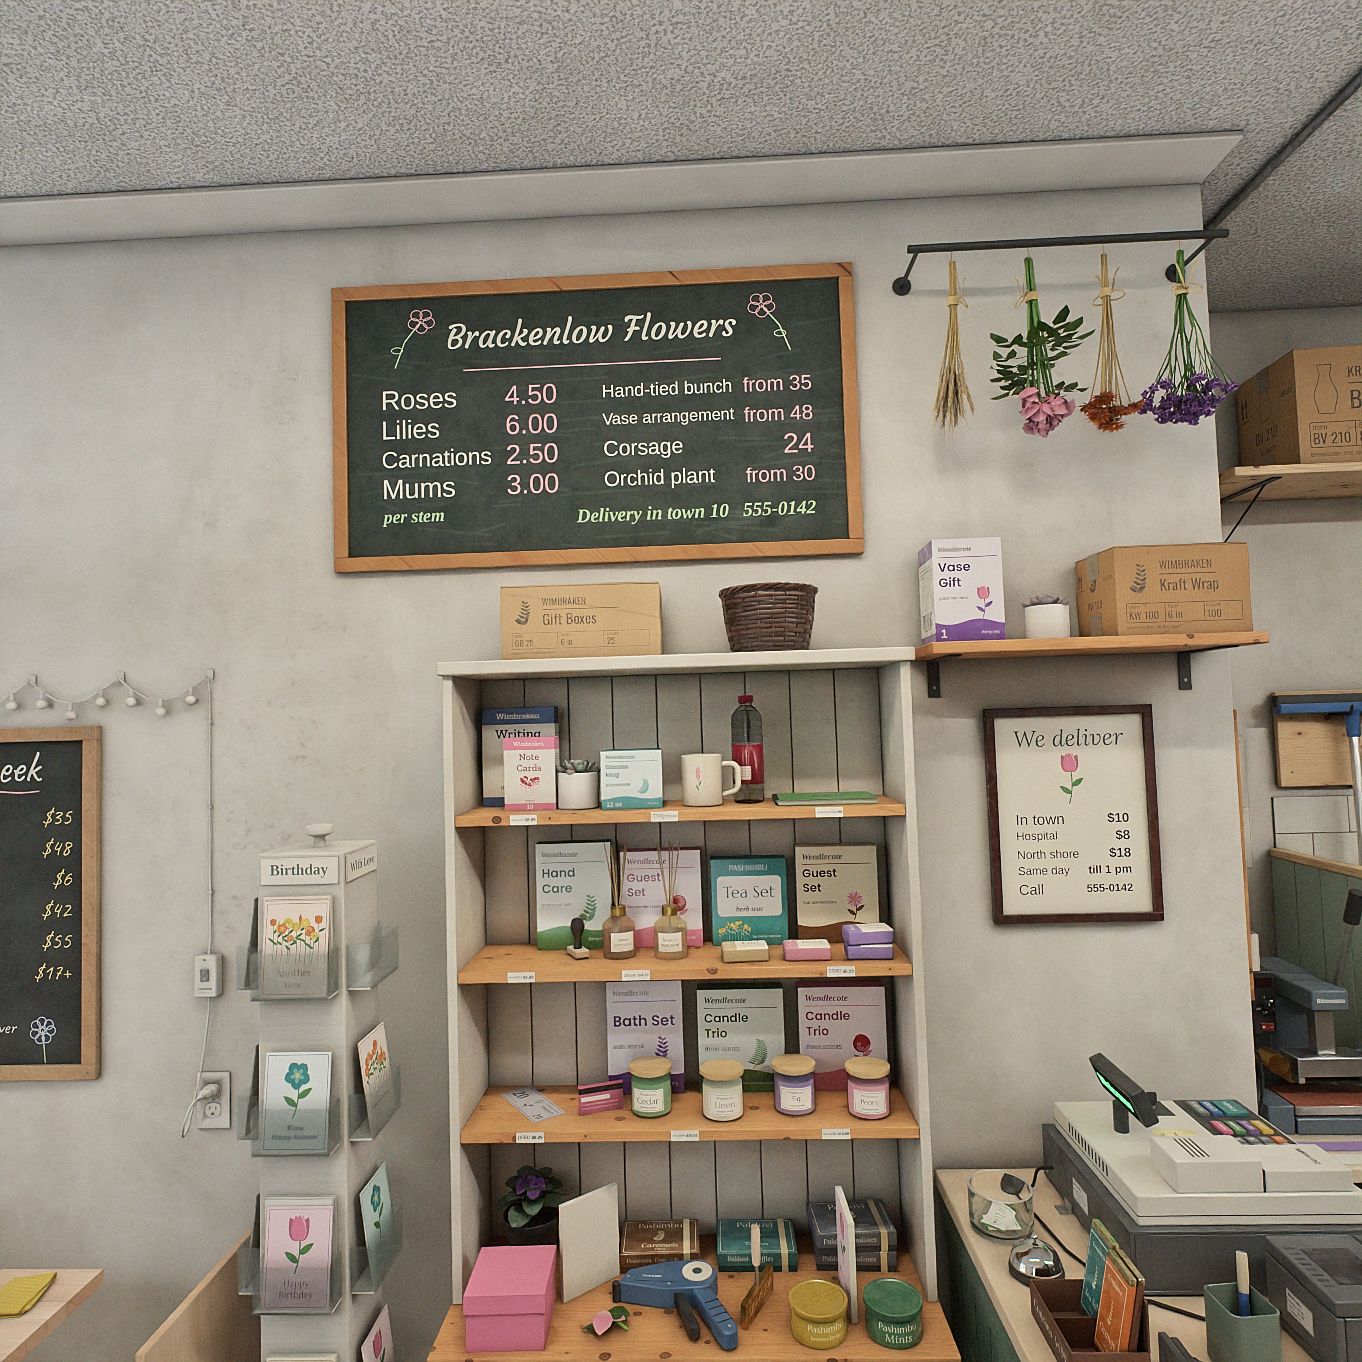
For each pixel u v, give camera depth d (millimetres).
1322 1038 1920
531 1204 1645
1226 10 1394
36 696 1880
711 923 1774
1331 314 2464
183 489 1889
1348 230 2061
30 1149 1833
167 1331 1463
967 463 1824
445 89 1515
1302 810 2394
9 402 1915
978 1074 1763
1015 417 1825
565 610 1620
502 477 1850
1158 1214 1362
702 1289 1530
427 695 1846
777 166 1732
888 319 1846
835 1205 1709
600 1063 1769
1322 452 2172
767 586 1603
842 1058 1705
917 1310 1428
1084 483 1813
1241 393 2419
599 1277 1600
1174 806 1774
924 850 1789
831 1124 1564
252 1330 1722
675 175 1751
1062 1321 1243
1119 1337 1176
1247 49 1479
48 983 1840
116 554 1888
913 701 1805
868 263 1853
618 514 1836
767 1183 1744
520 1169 1708
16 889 1853
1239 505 2449
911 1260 1645
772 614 1610
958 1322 1661
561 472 1845
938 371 1836
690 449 1837
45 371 1915
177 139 1622
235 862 1845
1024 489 1817
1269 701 2419
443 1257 1788
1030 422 1694
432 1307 1784
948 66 1497
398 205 1823
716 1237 1736
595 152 1695
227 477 1887
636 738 1798
